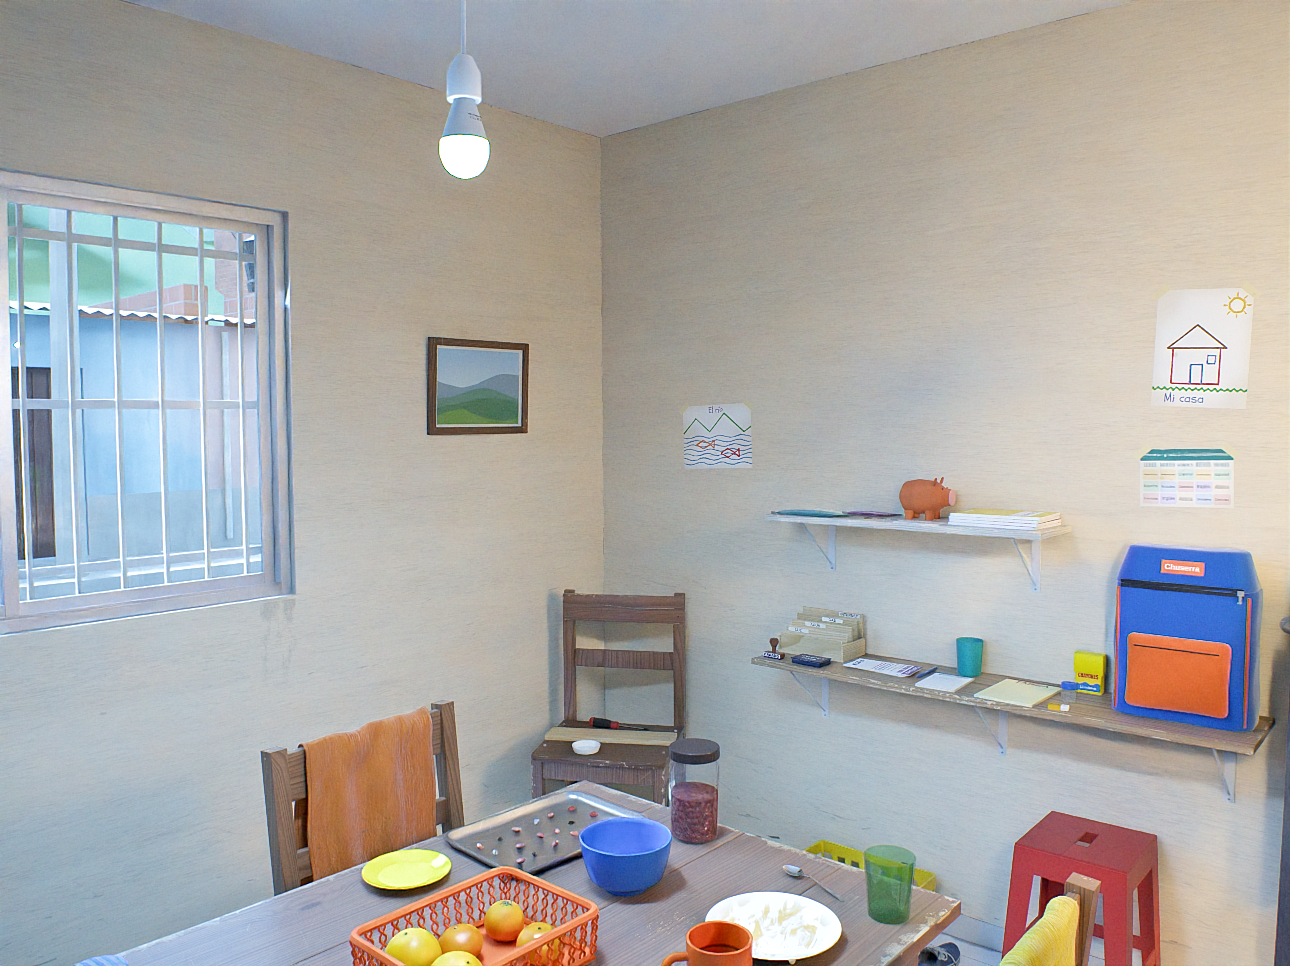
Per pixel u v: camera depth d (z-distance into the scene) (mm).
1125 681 2289
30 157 2189
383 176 2895
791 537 3104
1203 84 2280
